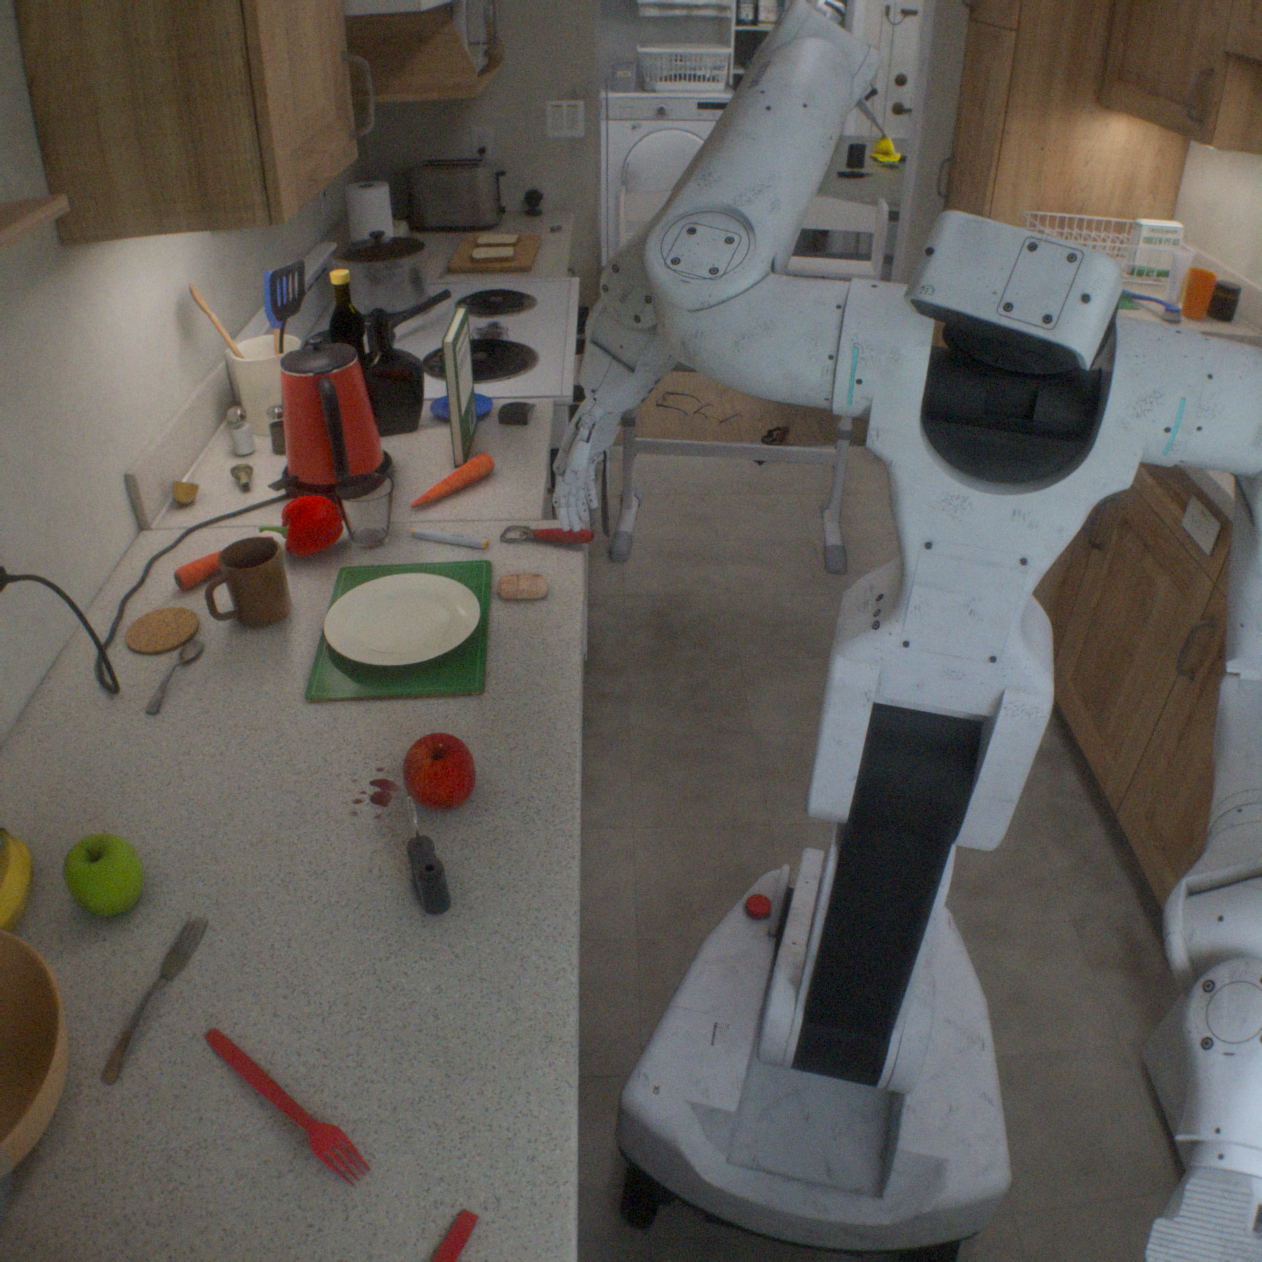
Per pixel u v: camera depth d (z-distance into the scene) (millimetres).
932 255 615
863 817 977
